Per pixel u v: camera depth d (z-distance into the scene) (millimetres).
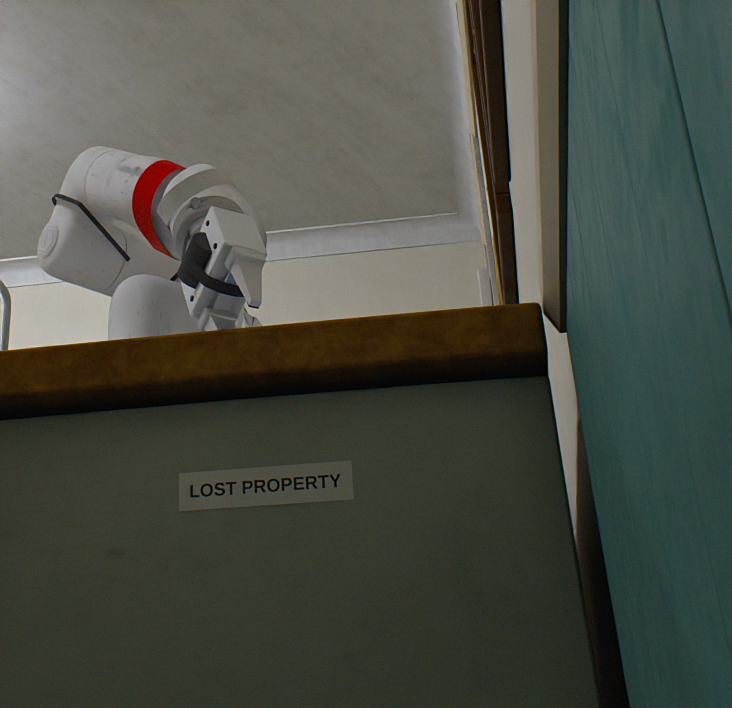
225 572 857
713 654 405
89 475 907
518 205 1582
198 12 4185
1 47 4329
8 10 4170
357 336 897
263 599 845
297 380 905
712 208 309
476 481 856
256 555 859
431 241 5296
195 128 4738
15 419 939
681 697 506
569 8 589
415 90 4554
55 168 4955
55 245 1616
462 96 4526
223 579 856
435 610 822
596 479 782
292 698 813
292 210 5233
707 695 432
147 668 838
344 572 843
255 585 850
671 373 409
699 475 380
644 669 643
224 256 1327
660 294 410
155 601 857
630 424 553
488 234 3669
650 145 392
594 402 723
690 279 350
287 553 856
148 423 918
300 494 873
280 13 4193
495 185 1815
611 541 733
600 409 691
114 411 927
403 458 872
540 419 868
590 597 1146
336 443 885
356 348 893
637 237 450
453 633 814
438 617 820
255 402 910
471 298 5152
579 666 792
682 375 387
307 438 891
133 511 889
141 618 853
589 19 515
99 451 915
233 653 832
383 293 5232
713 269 316
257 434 899
